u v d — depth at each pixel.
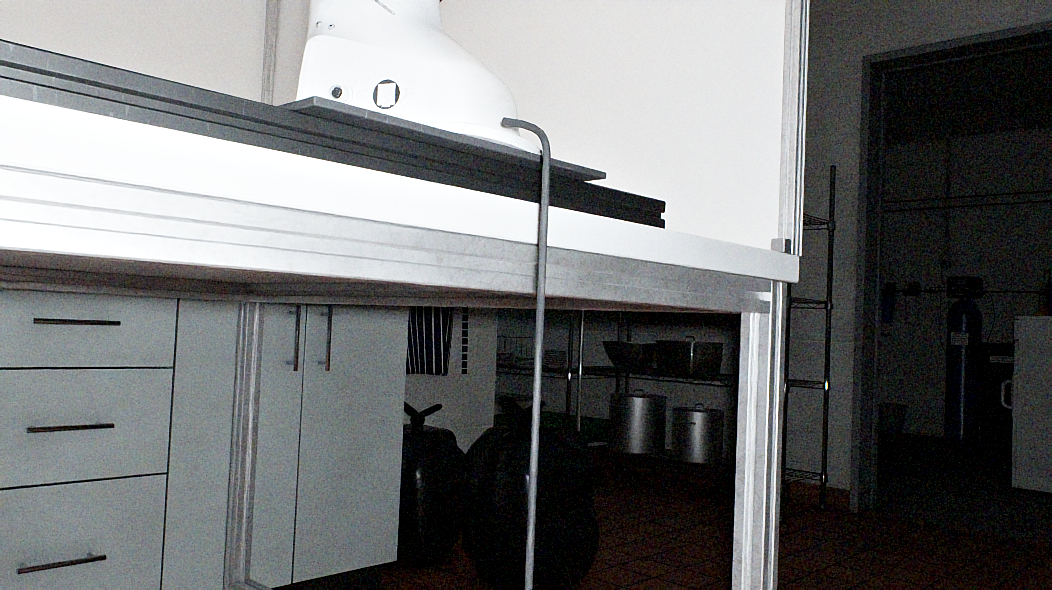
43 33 1.591
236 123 0.511
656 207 0.828
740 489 1.014
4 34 1.544
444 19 1.521
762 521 0.992
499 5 1.424
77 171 0.430
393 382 2.401
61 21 1.614
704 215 1.127
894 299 7.466
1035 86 5.790
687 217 1.146
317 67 0.667
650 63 1.202
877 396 4.013
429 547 2.697
